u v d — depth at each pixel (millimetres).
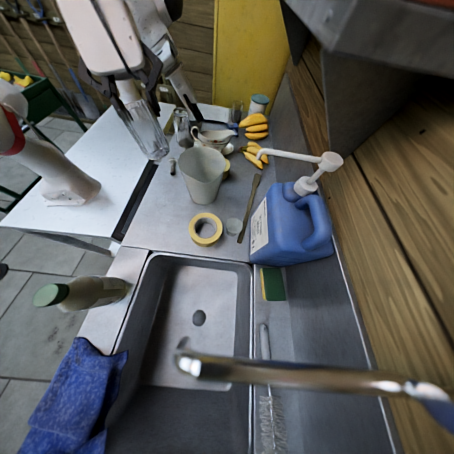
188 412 381
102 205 624
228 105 1015
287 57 779
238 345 474
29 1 1307
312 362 306
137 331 426
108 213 609
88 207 612
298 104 588
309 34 567
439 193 173
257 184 632
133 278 410
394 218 213
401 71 187
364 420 201
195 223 461
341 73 195
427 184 184
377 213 237
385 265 216
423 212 184
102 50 218
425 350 166
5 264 1100
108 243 1270
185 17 1319
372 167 256
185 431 331
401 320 190
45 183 533
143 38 374
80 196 593
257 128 757
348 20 109
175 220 512
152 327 531
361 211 264
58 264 1149
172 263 635
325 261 310
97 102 2067
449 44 113
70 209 598
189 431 332
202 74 1665
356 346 225
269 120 929
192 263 566
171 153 675
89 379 308
